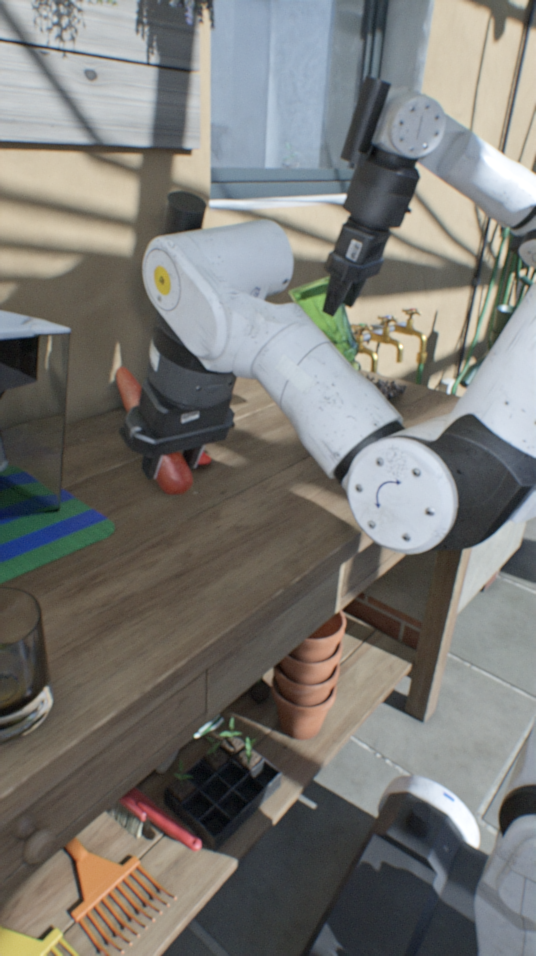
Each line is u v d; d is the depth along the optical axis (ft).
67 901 3.553
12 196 3.143
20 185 3.156
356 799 4.799
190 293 1.614
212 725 4.558
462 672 6.016
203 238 1.668
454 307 7.646
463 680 5.925
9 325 2.435
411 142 2.578
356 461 1.404
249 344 1.609
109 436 3.671
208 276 1.591
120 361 3.999
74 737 1.825
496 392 1.234
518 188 2.798
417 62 5.568
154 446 2.106
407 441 1.324
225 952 3.880
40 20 2.917
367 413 1.522
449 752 5.214
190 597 2.404
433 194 6.356
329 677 4.468
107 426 3.798
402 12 5.516
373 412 1.526
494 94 6.643
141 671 2.060
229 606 2.368
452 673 5.998
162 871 3.714
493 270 7.797
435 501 1.295
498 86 6.651
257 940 3.936
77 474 3.240
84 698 1.952
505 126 7.084
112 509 2.950
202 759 4.246
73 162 3.329
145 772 2.362
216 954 3.869
